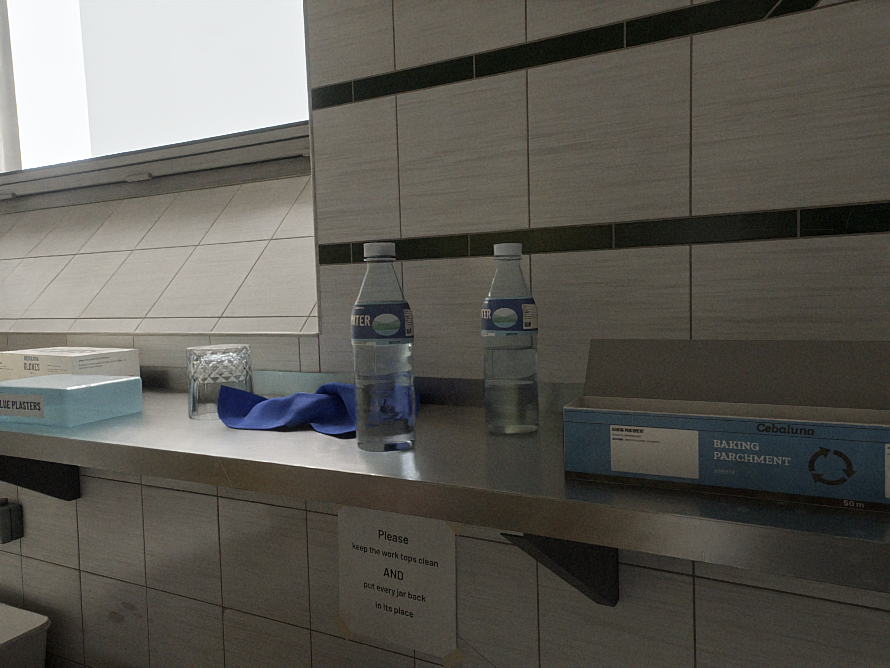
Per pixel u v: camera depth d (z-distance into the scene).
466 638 0.951
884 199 0.684
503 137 0.871
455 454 0.654
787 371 0.555
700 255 0.768
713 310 0.766
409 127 0.935
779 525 0.444
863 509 0.469
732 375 0.571
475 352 0.912
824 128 0.703
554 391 0.858
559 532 0.511
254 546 1.135
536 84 0.845
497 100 0.871
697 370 0.585
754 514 0.466
